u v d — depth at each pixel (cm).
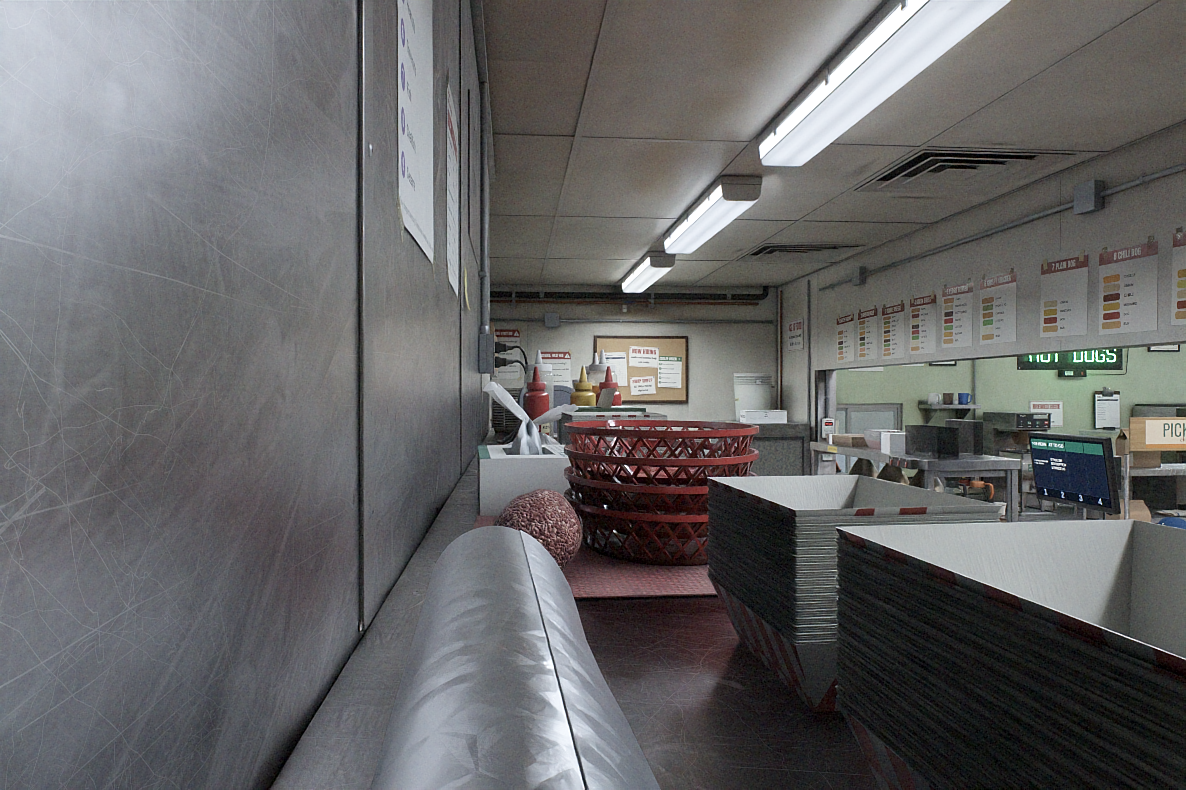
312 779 29.5
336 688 38.6
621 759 18.3
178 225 21.7
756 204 370.4
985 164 303.3
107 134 17.9
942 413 671.2
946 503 39.1
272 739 30.1
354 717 35.2
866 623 24.5
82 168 16.9
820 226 419.1
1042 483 302.9
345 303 43.4
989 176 319.8
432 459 90.4
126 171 18.8
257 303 28.4
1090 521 27.8
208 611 23.8
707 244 469.3
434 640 26.1
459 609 28.2
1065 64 213.4
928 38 174.9
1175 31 194.0
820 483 48.1
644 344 645.5
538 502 61.0
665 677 40.1
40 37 15.4
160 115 20.6
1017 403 677.5
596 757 17.1
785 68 215.4
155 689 20.2
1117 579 27.1
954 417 672.2
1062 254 316.7
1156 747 13.9
